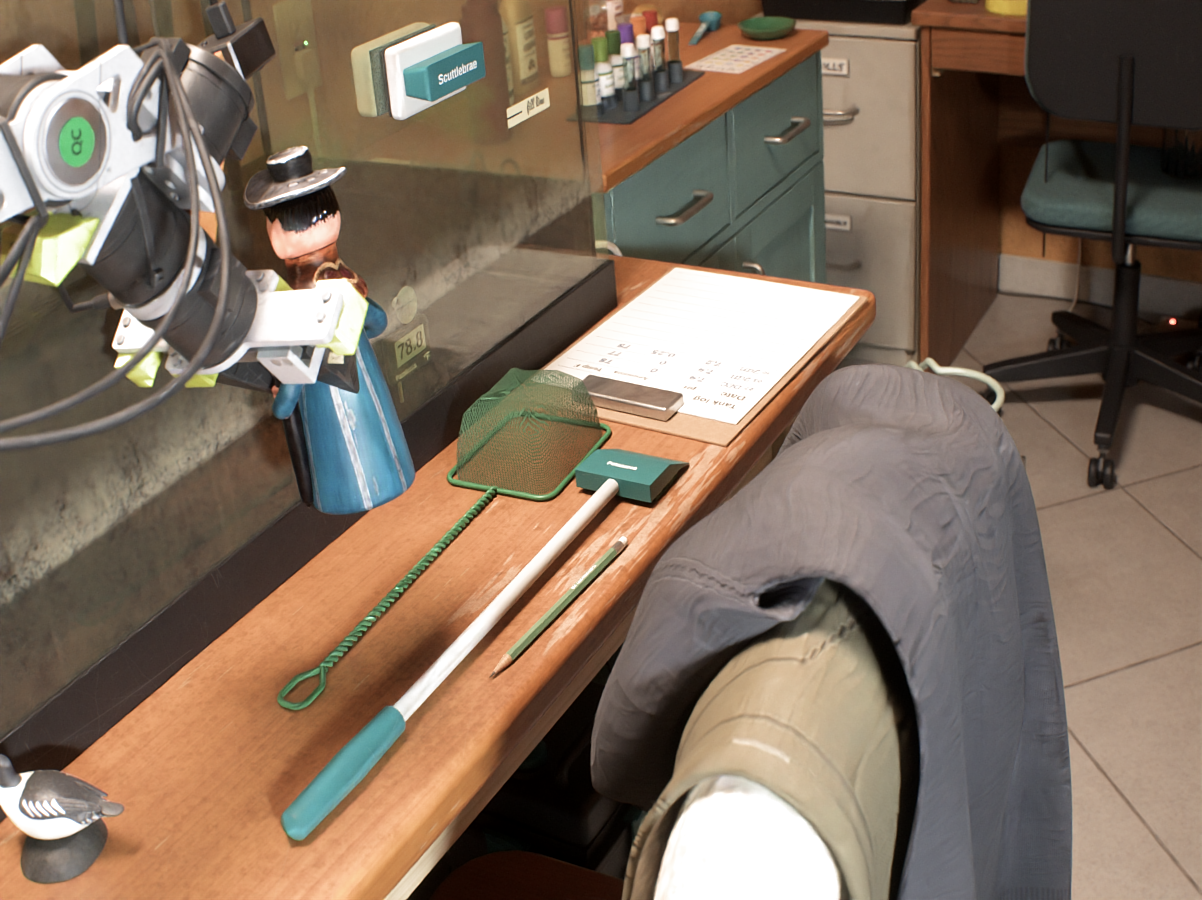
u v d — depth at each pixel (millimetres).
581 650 951
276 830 798
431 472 1156
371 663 934
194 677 935
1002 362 2764
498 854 1220
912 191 2844
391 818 800
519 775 1417
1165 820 1791
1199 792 1827
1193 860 1721
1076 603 2236
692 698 691
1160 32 2195
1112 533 2401
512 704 888
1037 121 3064
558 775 1393
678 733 713
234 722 889
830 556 623
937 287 2846
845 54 2800
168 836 799
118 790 837
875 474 694
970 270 3066
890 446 716
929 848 641
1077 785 1873
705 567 666
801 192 2255
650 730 702
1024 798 872
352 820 801
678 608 671
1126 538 2383
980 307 3194
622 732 716
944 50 2571
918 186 2855
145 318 700
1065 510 2481
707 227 1962
